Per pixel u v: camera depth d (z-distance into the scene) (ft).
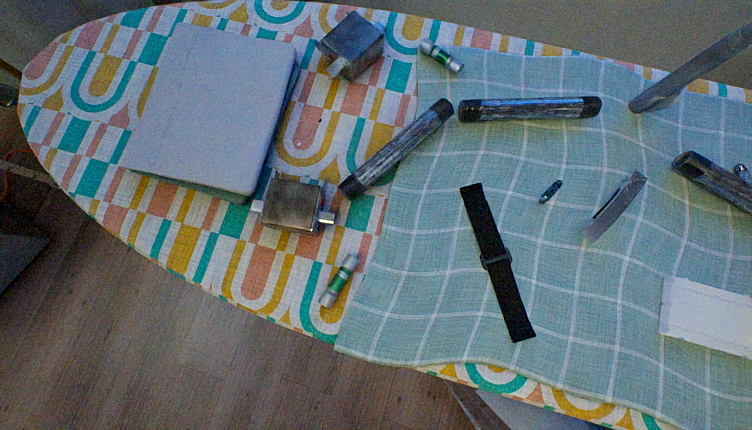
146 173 1.027
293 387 3.640
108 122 1.107
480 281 0.981
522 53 1.149
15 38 1.778
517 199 1.033
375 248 1.009
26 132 1.107
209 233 1.024
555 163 1.057
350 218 1.030
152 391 3.644
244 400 3.616
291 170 1.065
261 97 1.028
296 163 1.070
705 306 0.930
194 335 3.766
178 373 3.681
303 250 1.010
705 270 0.981
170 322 3.799
